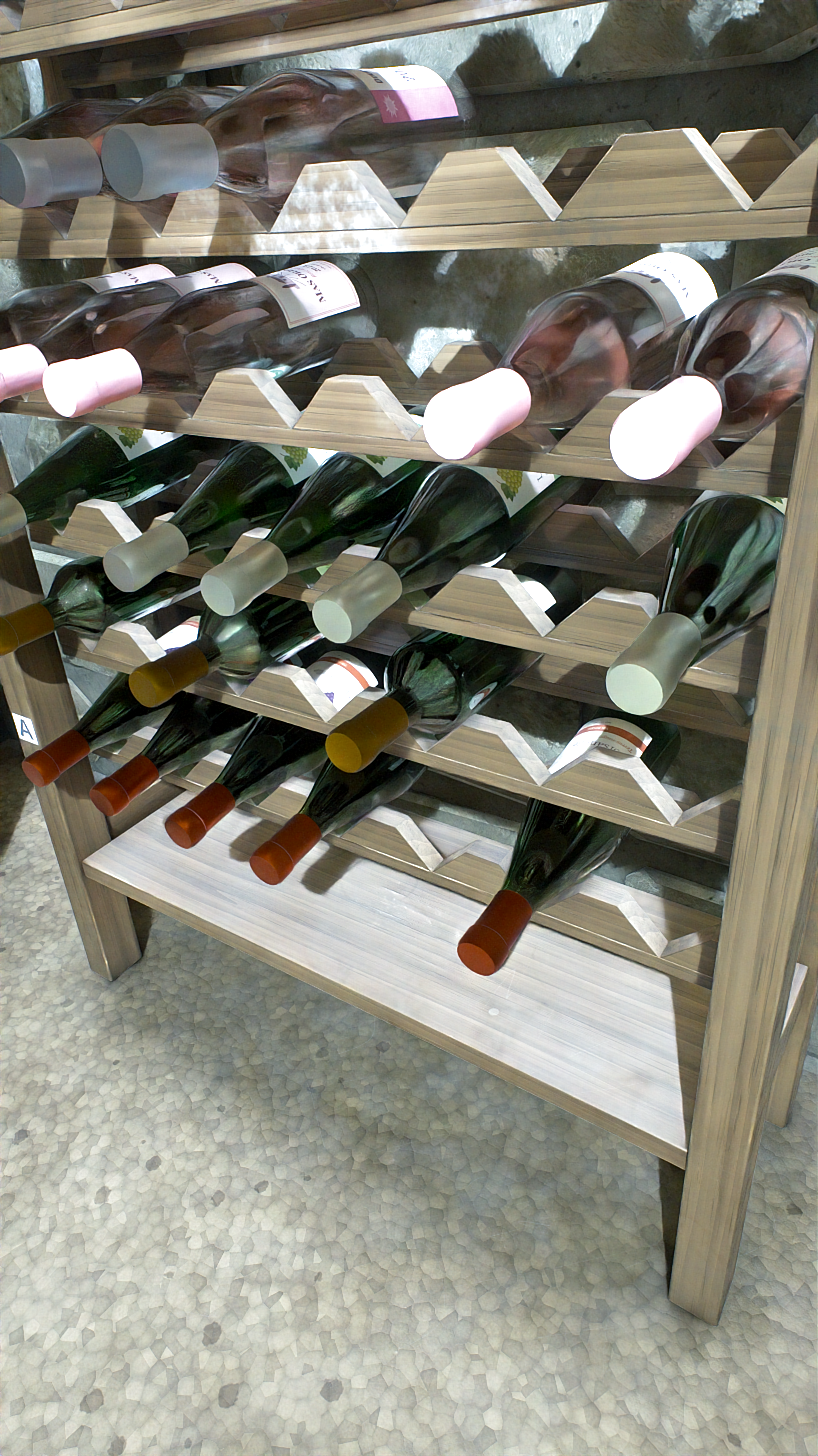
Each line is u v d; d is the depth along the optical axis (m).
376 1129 0.924
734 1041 0.602
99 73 0.782
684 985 0.820
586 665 0.772
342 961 0.870
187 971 1.129
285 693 0.774
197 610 1.085
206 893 0.968
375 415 0.599
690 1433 0.694
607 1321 0.761
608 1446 0.689
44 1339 0.776
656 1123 0.704
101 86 0.837
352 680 0.902
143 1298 0.799
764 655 0.473
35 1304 0.801
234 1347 0.761
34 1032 1.061
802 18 0.590
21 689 0.919
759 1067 0.600
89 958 1.122
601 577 0.839
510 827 1.058
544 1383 0.725
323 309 0.732
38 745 0.952
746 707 0.836
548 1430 0.699
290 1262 0.816
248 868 1.000
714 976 0.587
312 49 0.676
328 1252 0.822
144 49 0.748
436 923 0.907
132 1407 0.729
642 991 0.817
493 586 0.607
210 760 0.883
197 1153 0.914
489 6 0.595
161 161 0.489
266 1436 0.707
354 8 0.642
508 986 0.831
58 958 1.163
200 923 0.941
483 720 0.682
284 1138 0.922
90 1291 0.807
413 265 0.806
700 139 0.444
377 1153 0.901
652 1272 0.792
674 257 0.605
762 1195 0.845
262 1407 0.723
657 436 0.395
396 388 0.755
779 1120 0.894
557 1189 0.859
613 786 0.626
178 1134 0.933
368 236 0.547
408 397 0.753
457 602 0.630
